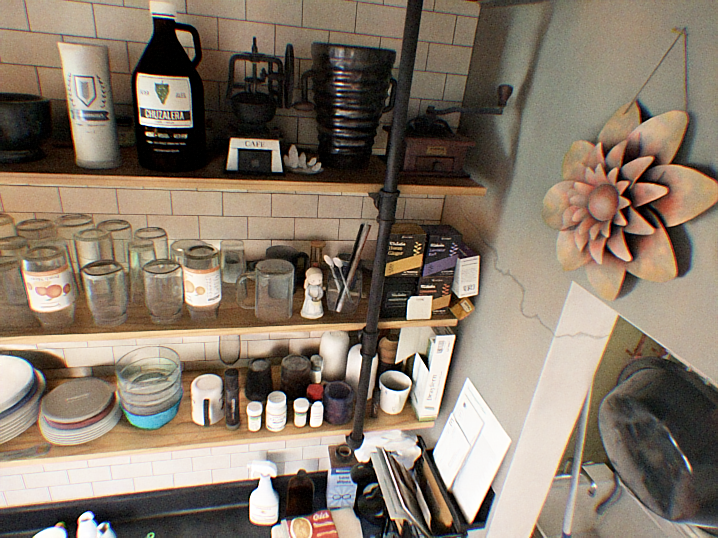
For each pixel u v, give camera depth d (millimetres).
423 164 1040
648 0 670
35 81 992
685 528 1728
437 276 1100
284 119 1137
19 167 822
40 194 1092
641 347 1731
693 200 589
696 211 580
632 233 647
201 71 1052
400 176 1023
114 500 1524
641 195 641
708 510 658
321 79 946
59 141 1029
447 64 1163
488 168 1097
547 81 887
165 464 1533
